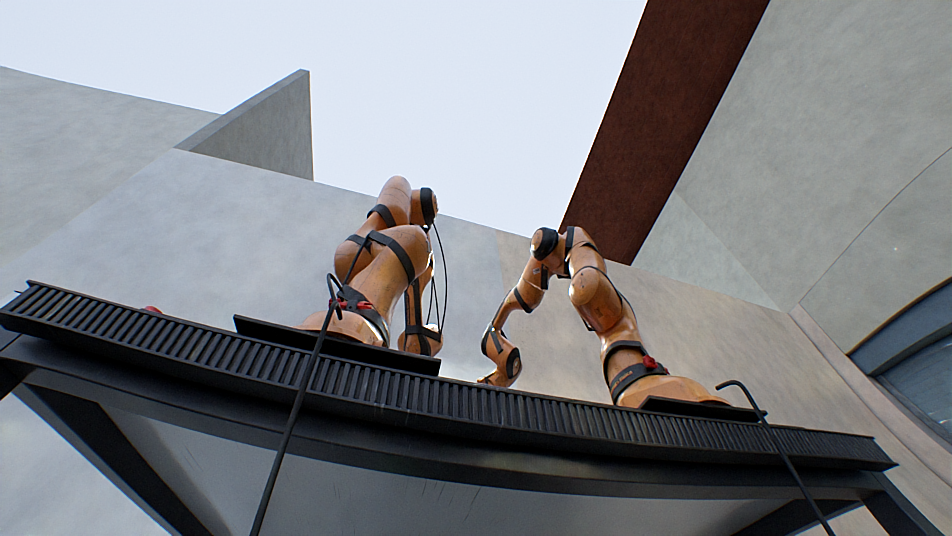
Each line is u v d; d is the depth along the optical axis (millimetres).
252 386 315
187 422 322
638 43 6286
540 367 2278
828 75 3778
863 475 461
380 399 333
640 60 6390
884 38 3222
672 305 3332
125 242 2029
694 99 6164
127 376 308
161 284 1899
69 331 282
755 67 4969
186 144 3062
